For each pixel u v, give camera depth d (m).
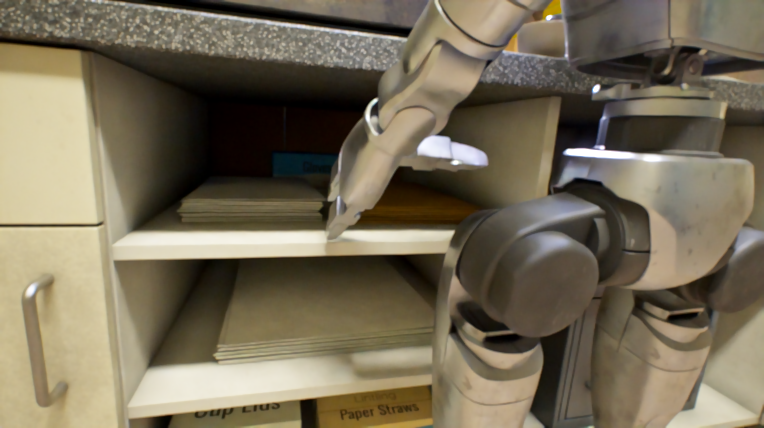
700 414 0.785
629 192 0.286
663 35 0.259
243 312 0.649
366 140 0.340
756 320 0.794
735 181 0.294
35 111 0.362
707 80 0.527
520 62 0.455
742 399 0.817
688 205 0.281
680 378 0.413
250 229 0.522
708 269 0.308
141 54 0.388
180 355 0.574
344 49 0.403
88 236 0.396
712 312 0.735
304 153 0.967
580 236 0.308
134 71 0.485
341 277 0.835
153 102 0.557
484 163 0.381
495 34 0.229
